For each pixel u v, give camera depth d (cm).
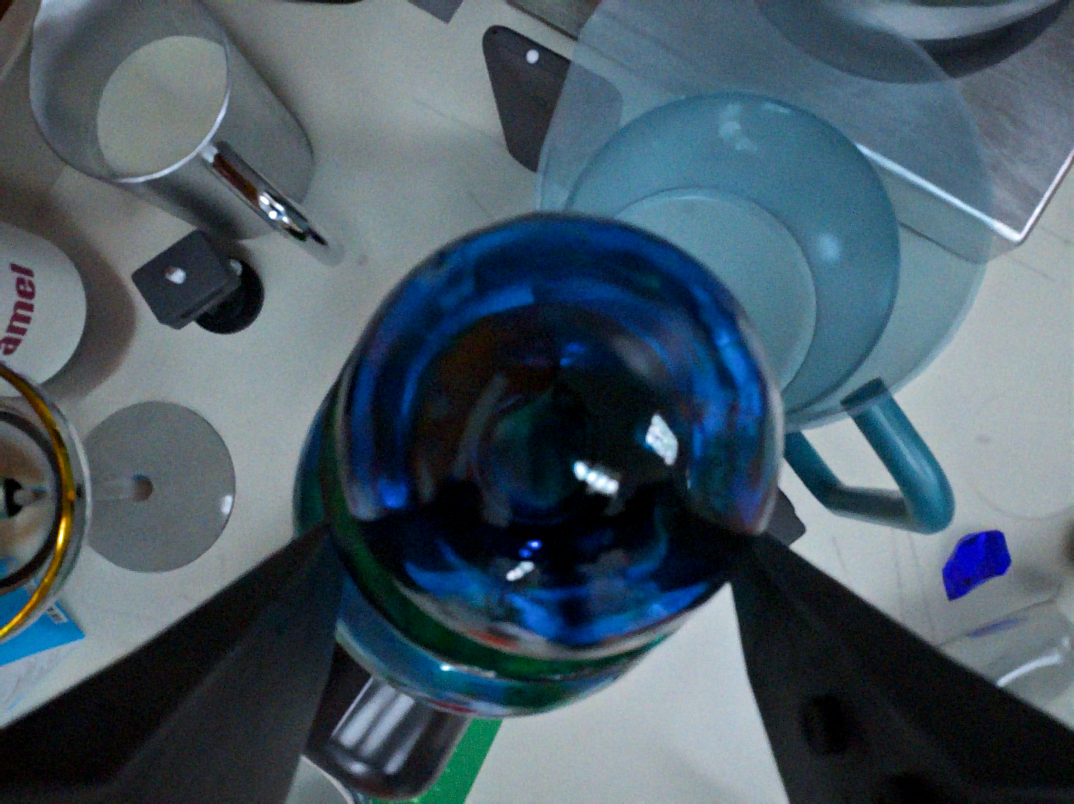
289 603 10.3
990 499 41.6
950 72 37.5
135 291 45.7
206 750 8.5
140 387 45.3
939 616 41.4
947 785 7.2
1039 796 6.3
